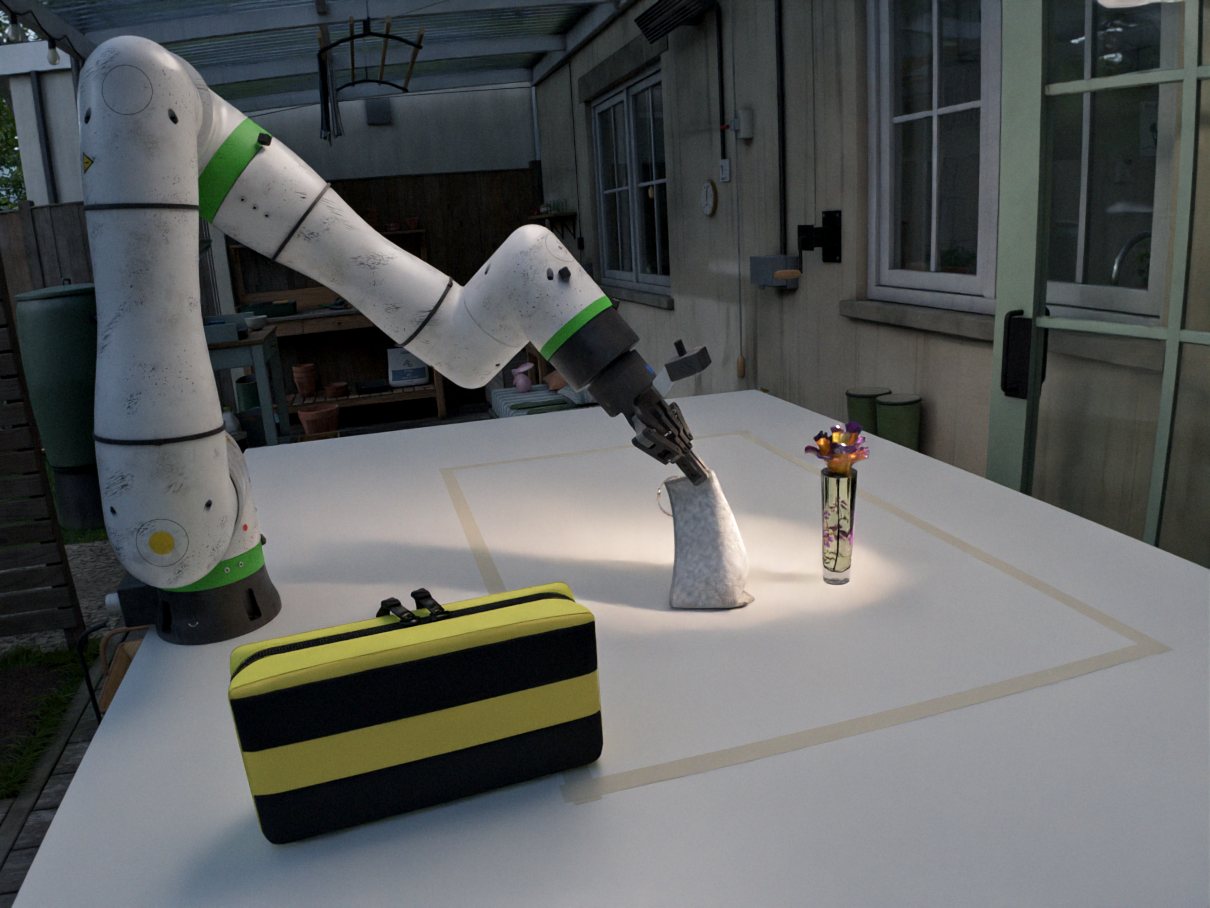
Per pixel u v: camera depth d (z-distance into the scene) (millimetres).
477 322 996
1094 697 758
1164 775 640
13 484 2649
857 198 2465
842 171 2513
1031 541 1134
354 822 645
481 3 3902
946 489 1370
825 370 2788
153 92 692
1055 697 765
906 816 628
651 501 1402
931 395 2258
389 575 1158
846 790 664
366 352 6465
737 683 835
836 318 2675
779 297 3029
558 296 955
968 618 932
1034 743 700
